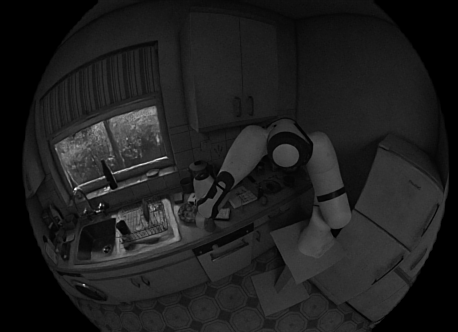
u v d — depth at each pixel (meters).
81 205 0.803
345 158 1.203
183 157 1.172
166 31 0.689
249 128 0.445
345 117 1.087
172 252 0.709
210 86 0.749
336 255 0.584
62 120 0.538
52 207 0.539
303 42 1.124
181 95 0.969
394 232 0.413
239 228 0.941
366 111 0.882
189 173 1.258
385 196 0.478
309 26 0.957
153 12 0.552
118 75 0.699
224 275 1.191
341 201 0.418
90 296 0.491
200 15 0.521
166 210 1.002
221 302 1.046
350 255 0.697
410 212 0.329
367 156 0.985
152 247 0.715
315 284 1.050
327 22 0.772
